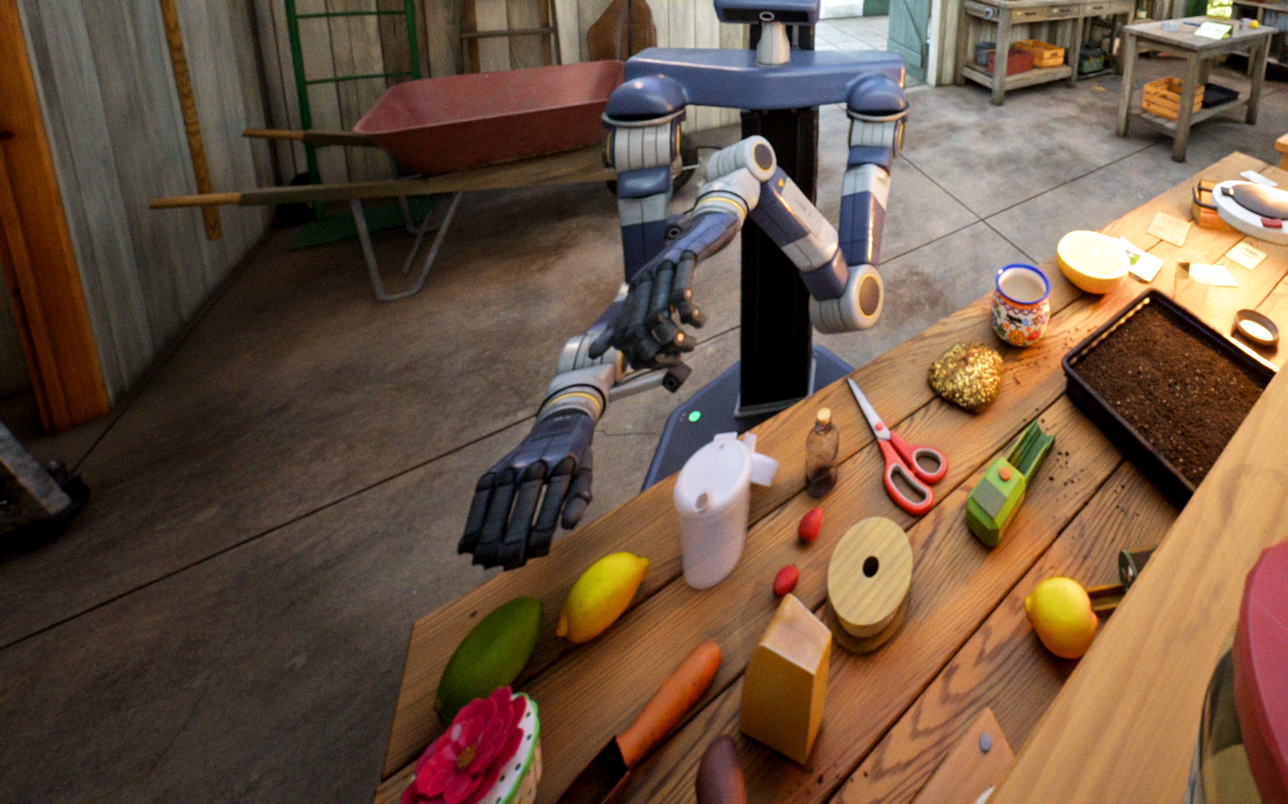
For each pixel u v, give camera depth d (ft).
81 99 4.175
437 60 7.702
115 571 3.335
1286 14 17.321
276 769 2.655
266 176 6.585
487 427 4.407
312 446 4.150
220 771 2.636
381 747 2.749
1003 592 1.724
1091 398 2.339
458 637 1.517
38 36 3.864
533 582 1.650
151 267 4.768
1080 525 1.936
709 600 1.644
